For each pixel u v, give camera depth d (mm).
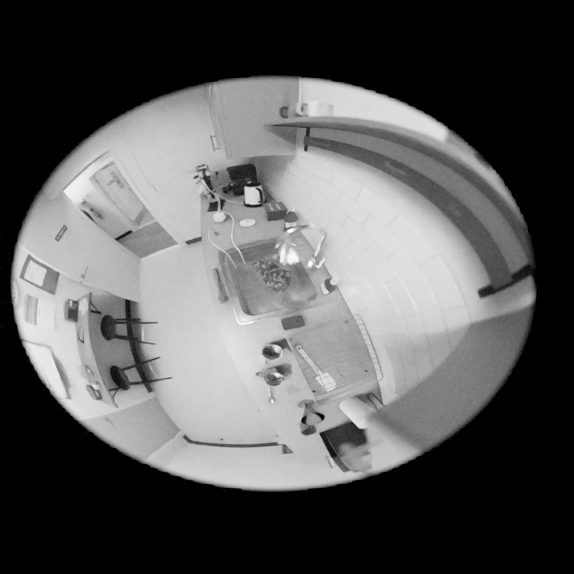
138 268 1791
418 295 285
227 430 864
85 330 540
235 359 592
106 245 1107
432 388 66
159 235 2148
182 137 447
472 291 126
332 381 528
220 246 858
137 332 1423
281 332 649
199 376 1244
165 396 1047
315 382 536
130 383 646
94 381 305
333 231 576
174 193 1087
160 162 633
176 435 569
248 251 888
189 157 722
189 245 1998
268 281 918
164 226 1469
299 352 607
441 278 204
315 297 731
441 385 58
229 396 1147
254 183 848
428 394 60
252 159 965
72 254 547
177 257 1910
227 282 752
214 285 749
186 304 1614
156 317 1531
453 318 175
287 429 394
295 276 953
